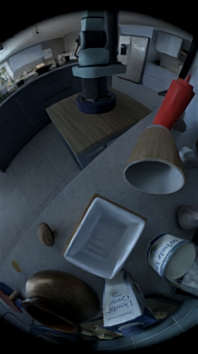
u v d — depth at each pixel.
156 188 0.175
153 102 1.666
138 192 0.187
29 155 1.254
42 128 1.379
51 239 0.134
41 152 1.260
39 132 1.384
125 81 2.044
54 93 0.983
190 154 0.156
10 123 0.781
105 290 0.098
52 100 1.064
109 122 0.307
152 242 0.143
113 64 0.168
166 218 0.171
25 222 0.980
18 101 0.652
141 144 0.131
